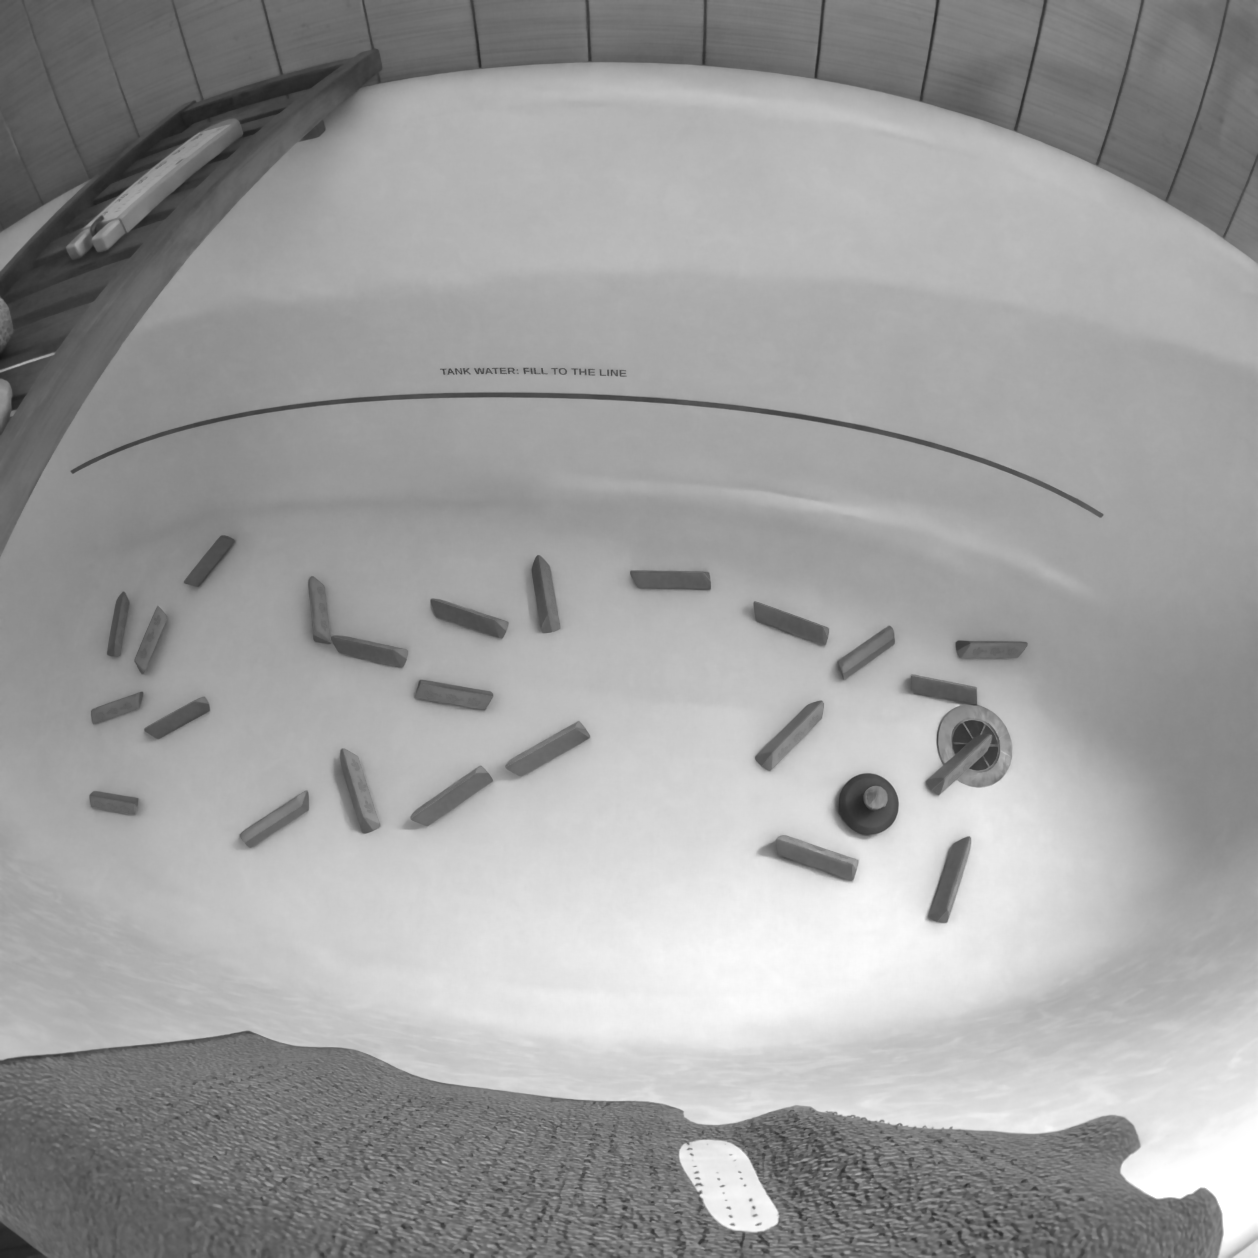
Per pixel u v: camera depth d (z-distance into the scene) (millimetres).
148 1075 203
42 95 378
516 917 553
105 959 375
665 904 554
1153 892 484
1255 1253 345
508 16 419
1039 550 645
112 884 550
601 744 617
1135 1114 176
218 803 600
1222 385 395
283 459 726
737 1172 213
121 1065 202
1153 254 355
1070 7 285
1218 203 399
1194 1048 213
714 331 565
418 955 539
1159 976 351
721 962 531
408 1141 213
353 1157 187
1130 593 598
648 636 659
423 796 601
